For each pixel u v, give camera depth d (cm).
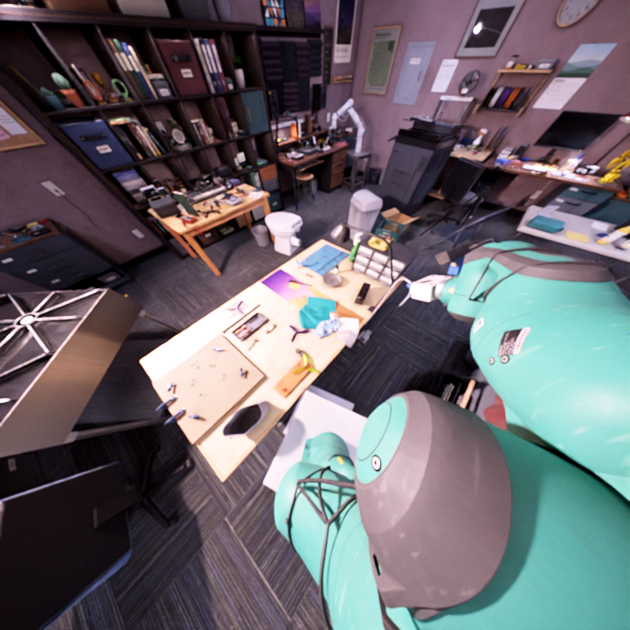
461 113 236.5
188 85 152.8
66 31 122.4
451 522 6.5
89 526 64.2
